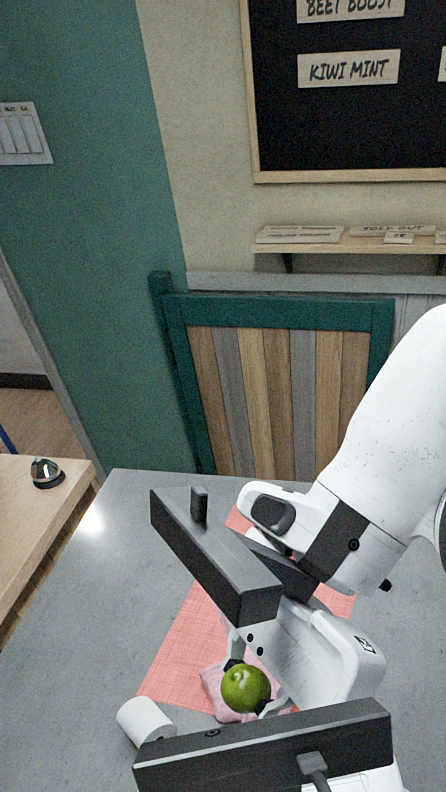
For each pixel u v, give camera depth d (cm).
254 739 19.7
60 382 191.4
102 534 104.4
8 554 99.9
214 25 107.9
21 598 103.7
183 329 158.9
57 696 83.0
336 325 148.7
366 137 117.8
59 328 174.0
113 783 74.1
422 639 85.1
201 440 195.4
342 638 31.5
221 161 127.2
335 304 143.8
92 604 93.8
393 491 28.7
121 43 112.7
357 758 20.8
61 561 100.6
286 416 179.5
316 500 30.6
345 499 29.2
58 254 153.4
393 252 128.3
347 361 158.0
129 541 102.7
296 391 170.3
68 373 188.9
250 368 166.5
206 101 118.2
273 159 124.3
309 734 19.9
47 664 86.7
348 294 148.0
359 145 119.3
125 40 112.2
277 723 21.0
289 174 125.7
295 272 145.0
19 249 154.3
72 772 75.4
